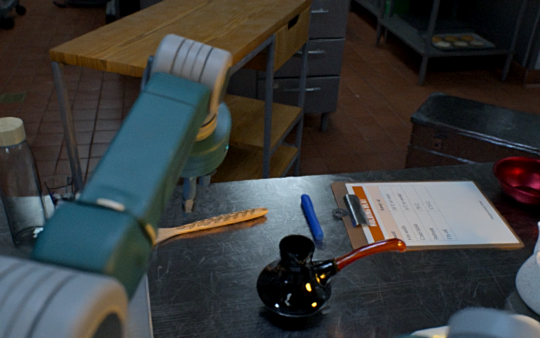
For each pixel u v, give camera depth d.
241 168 2.431
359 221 1.015
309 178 1.167
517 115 2.789
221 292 0.863
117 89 3.803
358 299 0.859
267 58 1.942
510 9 4.165
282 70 3.001
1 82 3.843
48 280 0.316
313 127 3.382
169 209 1.054
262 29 1.819
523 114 2.801
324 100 3.148
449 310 0.845
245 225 1.016
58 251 0.359
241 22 1.883
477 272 0.923
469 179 1.184
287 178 1.165
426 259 0.948
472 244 0.984
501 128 2.652
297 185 1.142
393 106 3.691
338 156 3.069
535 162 1.160
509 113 2.807
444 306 0.852
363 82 4.058
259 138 2.221
